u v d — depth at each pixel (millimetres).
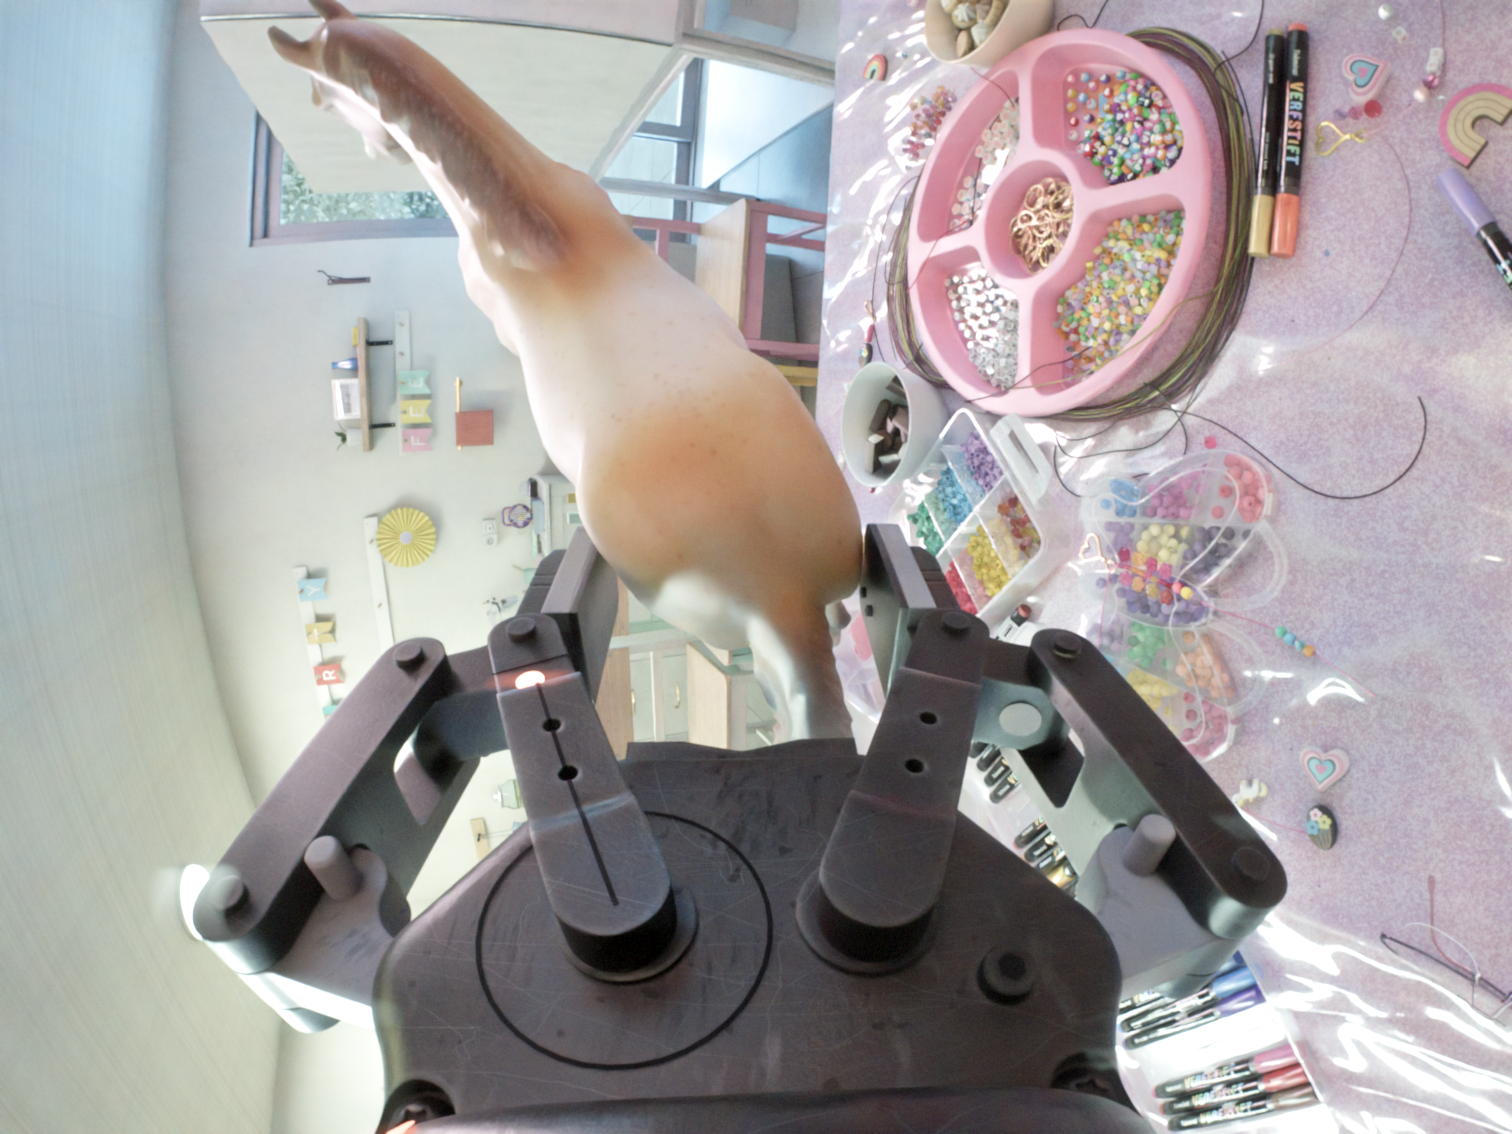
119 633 1751
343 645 2944
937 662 104
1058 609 489
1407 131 206
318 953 65
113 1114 1125
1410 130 204
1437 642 254
